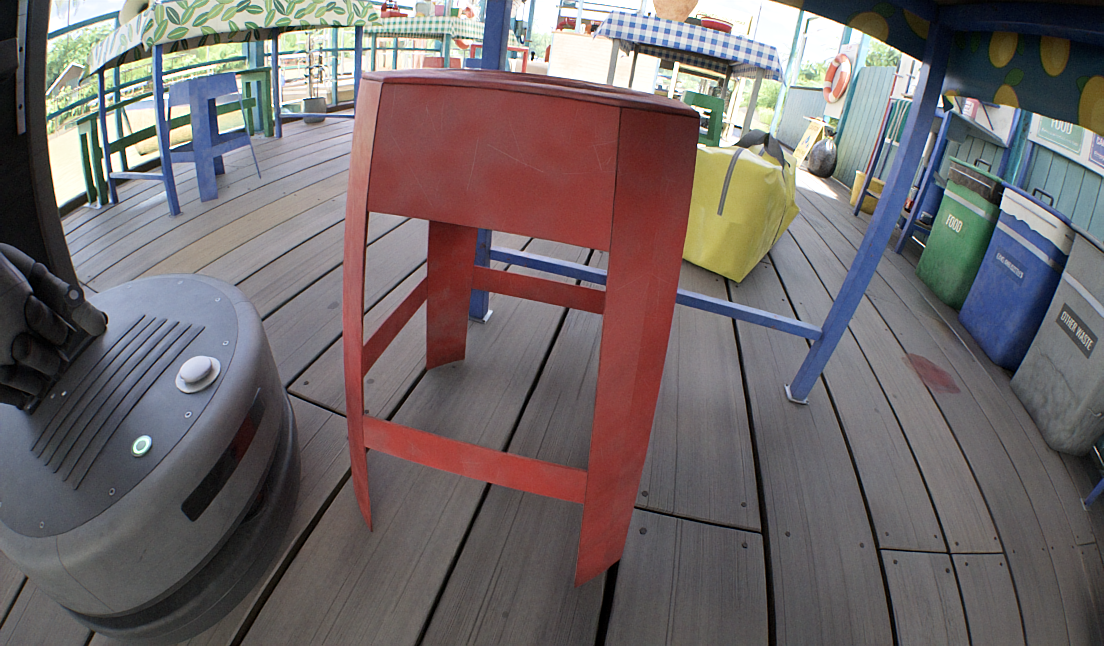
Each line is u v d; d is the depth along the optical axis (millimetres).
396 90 212
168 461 223
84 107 15698
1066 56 146
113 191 1089
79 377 243
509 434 591
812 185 2947
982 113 1466
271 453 348
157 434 236
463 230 527
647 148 224
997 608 347
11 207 135
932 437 683
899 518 516
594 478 333
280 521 360
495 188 233
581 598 408
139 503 189
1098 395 518
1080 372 582
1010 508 514
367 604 361
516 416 619
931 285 1448
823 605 405
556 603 400
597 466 328
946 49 357
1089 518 436
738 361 814
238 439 287
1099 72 101
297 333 691
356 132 258
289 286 808
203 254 876
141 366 283
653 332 297
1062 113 187
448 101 213
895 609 389
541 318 838
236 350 331
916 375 872
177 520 217
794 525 506
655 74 3929
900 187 489
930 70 385
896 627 368
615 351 280
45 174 177
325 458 498
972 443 672
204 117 1043
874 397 771
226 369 308
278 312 731
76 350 260
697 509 521
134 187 1300
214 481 255
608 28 1514
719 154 1017
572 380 702
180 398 270
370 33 2495
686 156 246
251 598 326
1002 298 992
